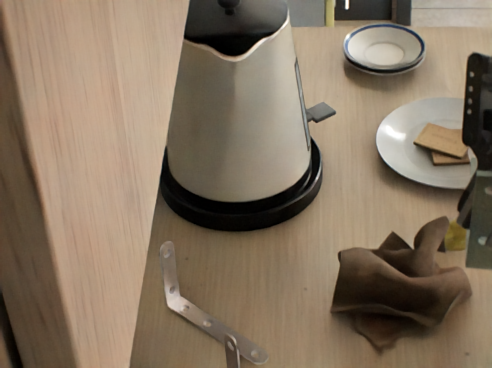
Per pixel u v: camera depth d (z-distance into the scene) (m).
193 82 1.161
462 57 1.465
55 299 0.318
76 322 0.332
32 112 0.284
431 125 1.337
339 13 3.183
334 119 1.380
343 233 1.231
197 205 1.254
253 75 1.145
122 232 0.407
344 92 1.420
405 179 1.292
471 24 3.156
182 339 1.129
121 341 0.402
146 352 1.118
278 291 1.171
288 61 1.173
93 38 0.358
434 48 1.483
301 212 1.259
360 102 1.403
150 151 0.471
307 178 1.271
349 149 1.336
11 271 0.312
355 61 1.427
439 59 1.464
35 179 0.291
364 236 1.225
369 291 1.130
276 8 1.159
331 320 1.137
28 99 0.280
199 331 1.135
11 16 0.264
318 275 1.185
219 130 1.178
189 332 1.135
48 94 0.300
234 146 1.186
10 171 0.289
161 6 0.503
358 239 1.222
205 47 1.128
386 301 1.132
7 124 0.279
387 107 1.393
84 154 0.345
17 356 0.342
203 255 1.216
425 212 1.249
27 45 0.279
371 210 1.256
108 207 0.382
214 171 1.209
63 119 0.317
